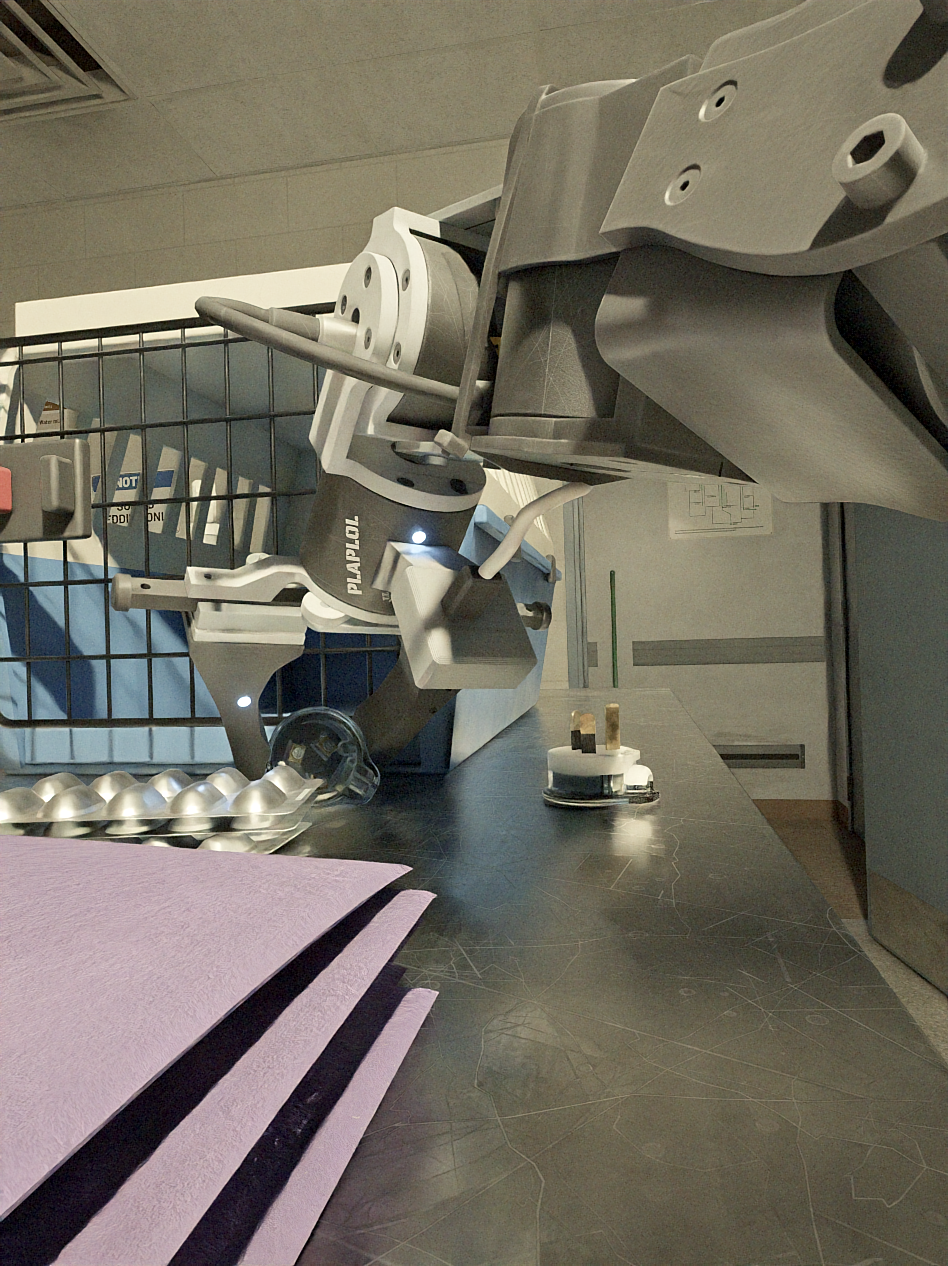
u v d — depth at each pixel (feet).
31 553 1.744
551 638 9.085
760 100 0.399
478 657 0.780
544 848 0.910
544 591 2.526
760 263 0.371
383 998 0.488
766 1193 0.345
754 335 0.388
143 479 1.415
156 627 2.155
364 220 9.512
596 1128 0.394
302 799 0.928
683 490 13.950
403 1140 0.389
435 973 0.581
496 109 8.705
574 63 8.039
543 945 0.627
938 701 6.949
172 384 2.064
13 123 8.686
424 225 0.813
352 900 0.427
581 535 9.182
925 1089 0.418
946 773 6.862
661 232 0.428
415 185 9.400
